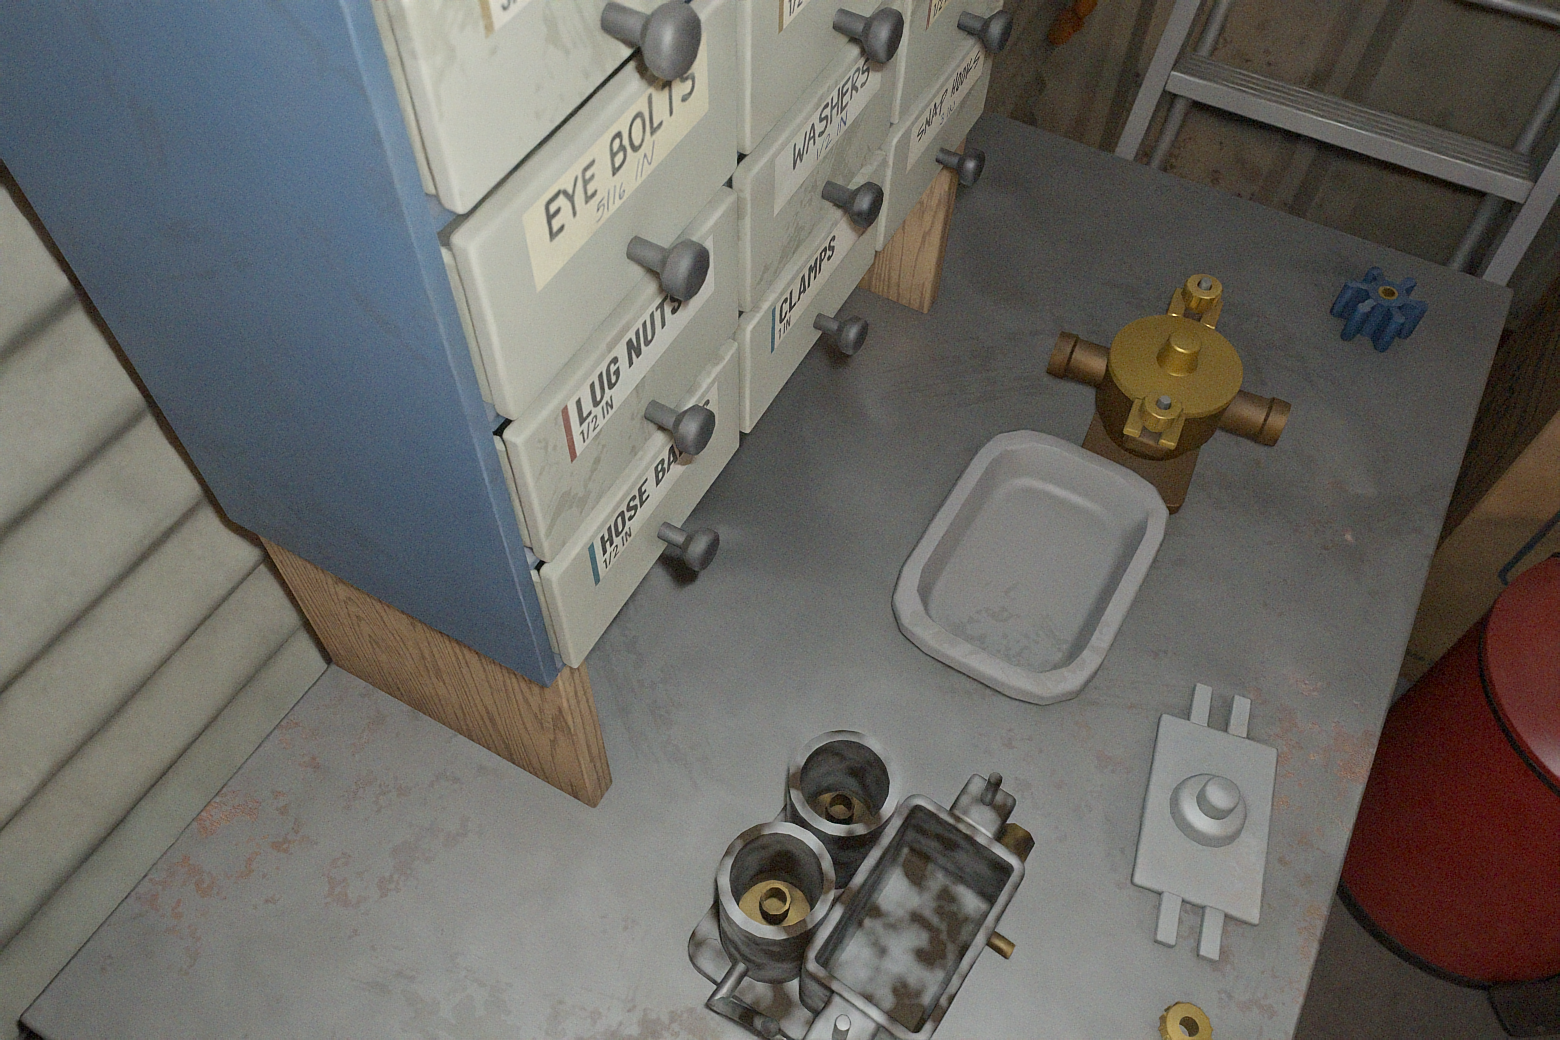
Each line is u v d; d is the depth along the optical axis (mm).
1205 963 593
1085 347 744
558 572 443
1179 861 613
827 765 583
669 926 596
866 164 574
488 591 453
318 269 335
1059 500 745
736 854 531
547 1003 575
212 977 579
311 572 567
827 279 579
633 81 349
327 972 581
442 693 608
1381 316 814
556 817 626
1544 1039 1305
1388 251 879
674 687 669
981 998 581
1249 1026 577
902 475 756
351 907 598
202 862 610
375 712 657
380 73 267
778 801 634
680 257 373
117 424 527
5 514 495
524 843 618
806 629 692
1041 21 1715
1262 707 671
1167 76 1297
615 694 666
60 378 507
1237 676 682
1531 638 1089
